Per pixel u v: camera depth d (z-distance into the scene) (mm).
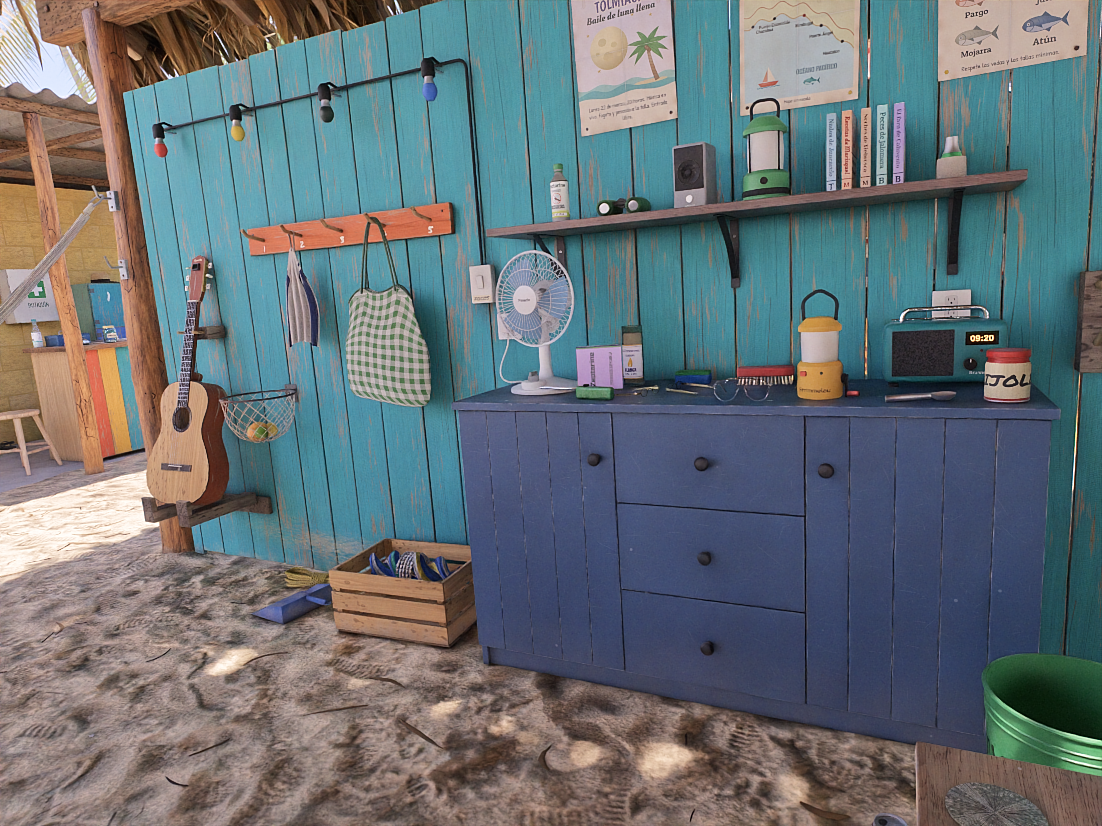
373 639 2375
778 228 1949
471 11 2217
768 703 1807
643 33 2003
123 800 1668
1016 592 1492
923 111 1756
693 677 1848
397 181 2445
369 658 2250
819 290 1658
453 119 2312
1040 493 1441
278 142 2636
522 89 2192
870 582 1615
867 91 1803
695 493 1755
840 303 1916
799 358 1986
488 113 2255
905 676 1619
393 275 2523
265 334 2840
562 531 1938
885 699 1648
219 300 2916
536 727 1835
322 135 2545
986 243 1750
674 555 1809
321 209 2609
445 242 2409
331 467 2819
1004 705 1202
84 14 2908
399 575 2413
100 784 1730
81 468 5401
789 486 1654
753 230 1978
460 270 2403
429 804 1586
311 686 2104
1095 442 1729
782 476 1657
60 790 1716
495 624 2093
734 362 2064
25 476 5253
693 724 1804
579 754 1717
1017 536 1473
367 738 1839
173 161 2886
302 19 2885
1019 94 1669
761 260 1983
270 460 2957
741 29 1893
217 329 2900
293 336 2674
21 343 6722
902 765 1607
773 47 1868
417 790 1631
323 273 2659
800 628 1704
